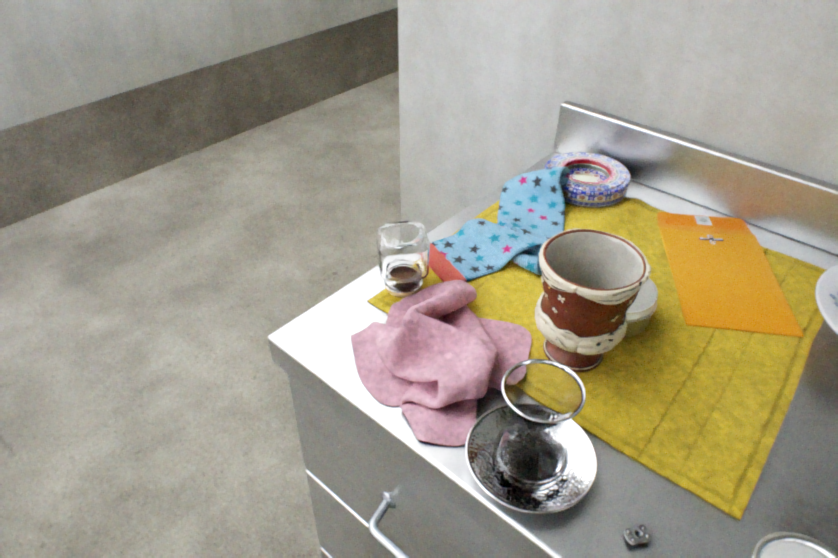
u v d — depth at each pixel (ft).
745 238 2.586
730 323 2.177
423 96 3.733
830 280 2.177
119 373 5.760
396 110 10.333
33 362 5.865
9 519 4.625
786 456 1.769
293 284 6.779
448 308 2.108
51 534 4.535
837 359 2.066
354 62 10.802
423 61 3.602
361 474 2.237
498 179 3.639
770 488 1.689
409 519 2.134
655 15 2.609
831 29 2.223
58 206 7.994
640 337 2.132
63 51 7.277
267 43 9.317
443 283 2.263
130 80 8.011
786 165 2.538
